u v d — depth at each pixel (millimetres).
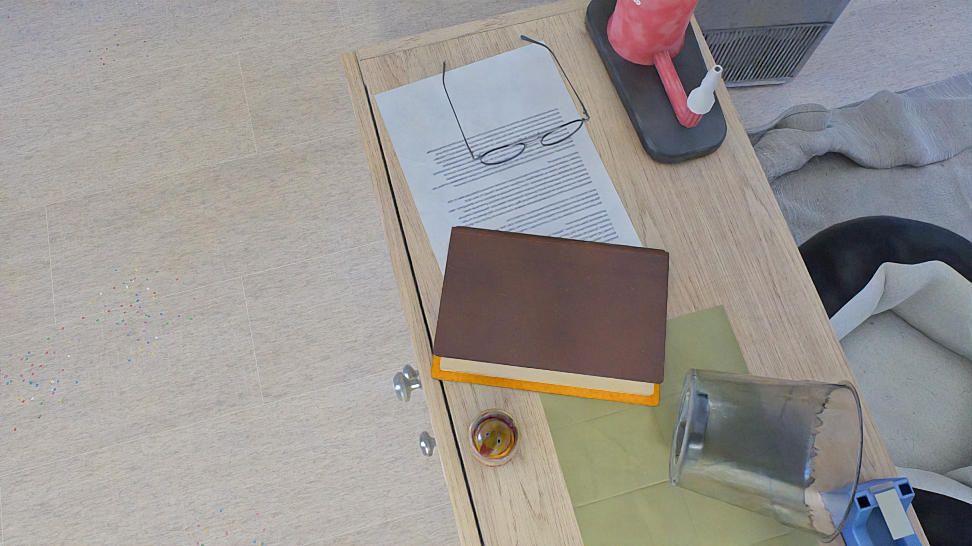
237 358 1586
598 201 772
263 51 1846
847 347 1115
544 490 676
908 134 1236
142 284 1642
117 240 1677
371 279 1646
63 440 1529
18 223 1691
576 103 811
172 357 1587
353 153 1751
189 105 1794
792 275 745
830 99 1799
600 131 800
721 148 793
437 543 1462
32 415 1546
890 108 1262
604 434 692
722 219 765
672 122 776
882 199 1236
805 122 1223
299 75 1823
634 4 731
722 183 779
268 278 1647
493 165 786
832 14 1546
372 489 1496
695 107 714
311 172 1734
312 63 1834
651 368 696
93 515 1480
